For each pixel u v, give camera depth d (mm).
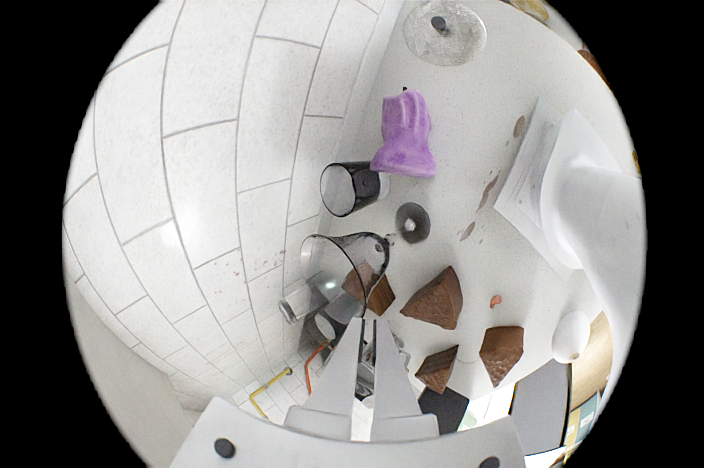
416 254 352
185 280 230
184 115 118
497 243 243
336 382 70
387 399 61
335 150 339
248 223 290
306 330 880
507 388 1020
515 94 147
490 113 188
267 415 688
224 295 328
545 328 197
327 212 440
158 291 185
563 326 143
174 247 189
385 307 389
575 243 71
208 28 68
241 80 145
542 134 134
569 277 155
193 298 260
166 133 110
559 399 277
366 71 254
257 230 315
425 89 236
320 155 325
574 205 70
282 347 785
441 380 312
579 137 64
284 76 181
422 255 344
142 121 75
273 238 360
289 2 101
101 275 71
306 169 321
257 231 316
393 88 268
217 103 142
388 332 106
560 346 135
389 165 230
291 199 338
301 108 235
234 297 357
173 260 195
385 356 87
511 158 191
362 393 807
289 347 864
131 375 92
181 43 56
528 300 220
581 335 102
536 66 97
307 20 136
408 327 421
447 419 311
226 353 443
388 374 75
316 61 194
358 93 280
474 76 177
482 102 188
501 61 136
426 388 393
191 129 135
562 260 114
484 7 91
